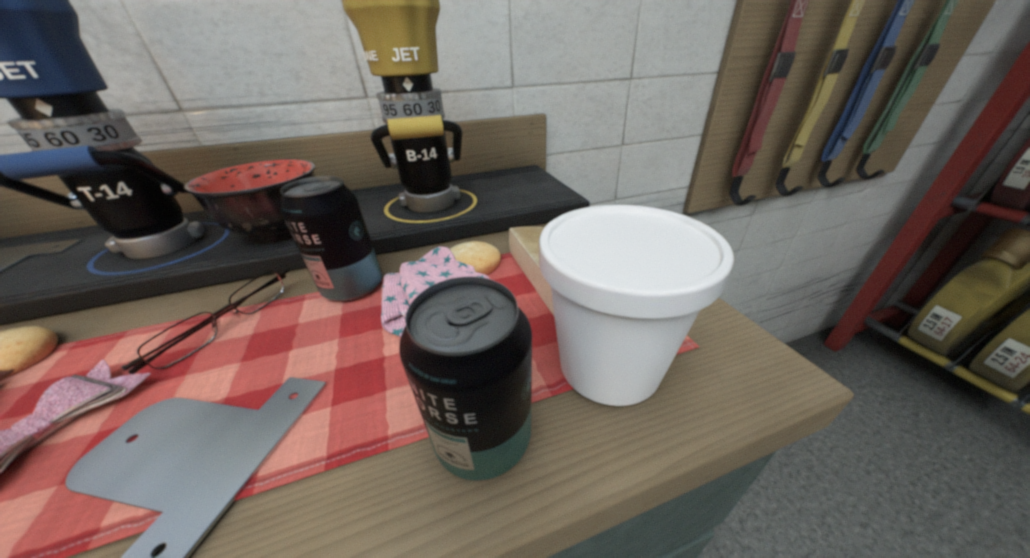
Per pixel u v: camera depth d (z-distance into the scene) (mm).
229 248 375
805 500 949
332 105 477
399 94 359
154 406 228
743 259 1007
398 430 212
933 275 1345
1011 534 870
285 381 242
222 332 292
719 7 587
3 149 395
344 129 497
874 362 1337
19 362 259
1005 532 874
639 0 538
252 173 410
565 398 229
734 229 919
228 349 275
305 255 288
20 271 348
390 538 166
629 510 193
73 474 192
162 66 402
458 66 503
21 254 373
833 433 1105
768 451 227
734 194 768
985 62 902
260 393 238
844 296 1382
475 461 166
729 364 248
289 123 472
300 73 447
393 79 358
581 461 194
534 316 296
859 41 701
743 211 892
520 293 324
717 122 689
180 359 264
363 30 330
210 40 404
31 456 205
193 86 420
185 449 202
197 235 388
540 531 168
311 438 209
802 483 985
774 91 644
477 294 153
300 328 293
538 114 564
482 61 510
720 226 893
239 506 180
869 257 1272
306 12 419
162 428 214
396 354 264
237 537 169
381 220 424
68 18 278
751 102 691
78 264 356
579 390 226
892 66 769
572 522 172
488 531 168
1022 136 1130
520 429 169
